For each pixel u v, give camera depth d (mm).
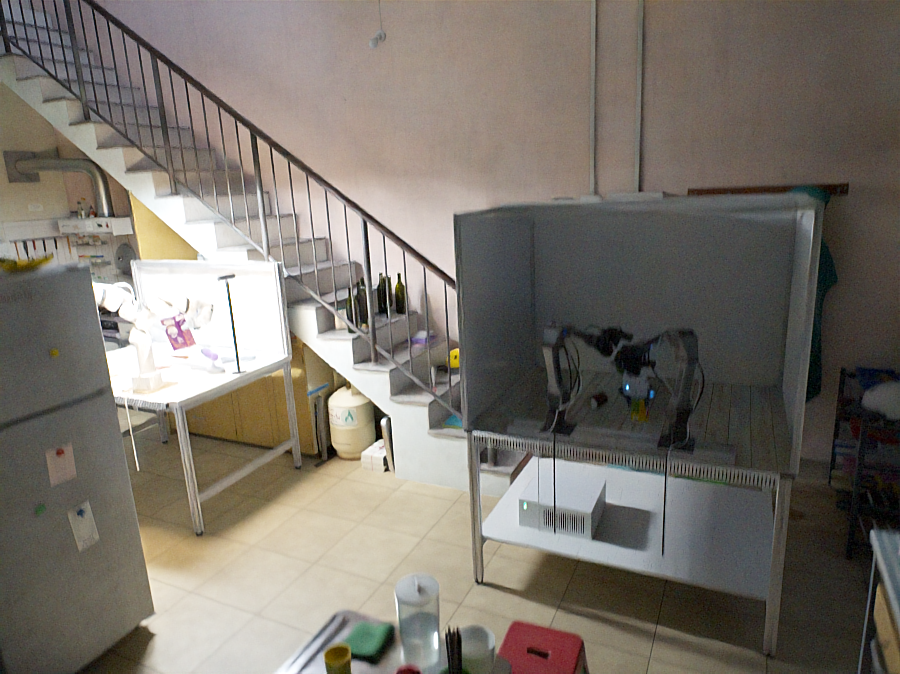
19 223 5579
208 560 3070
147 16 4977
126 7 5052
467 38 3872
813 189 3107
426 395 3719
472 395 2680
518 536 2743
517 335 3183
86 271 2221
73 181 5859
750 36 3215
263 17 4493
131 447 4516
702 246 2931
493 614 2590
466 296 2556
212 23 4706
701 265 2953
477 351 2702
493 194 4041
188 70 4923
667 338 2201
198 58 4850
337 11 4221
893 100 3020
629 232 3060
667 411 2261
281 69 4531
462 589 2759
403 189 4324
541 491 2851
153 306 3276
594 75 3574
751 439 2376
